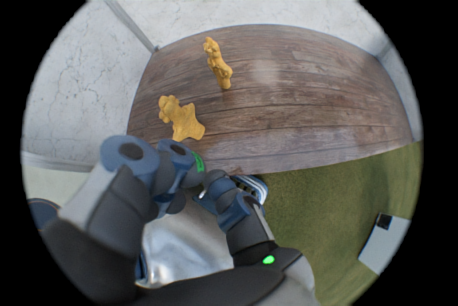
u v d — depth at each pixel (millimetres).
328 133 230
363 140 193
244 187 779
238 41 342
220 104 303
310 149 237
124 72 322
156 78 391
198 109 314
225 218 73
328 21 186
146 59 435
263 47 314
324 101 243
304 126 248
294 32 304
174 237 130
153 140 332
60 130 107
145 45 389
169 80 367
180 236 133
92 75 181
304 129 247
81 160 182
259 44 320
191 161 55
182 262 111
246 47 327
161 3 191
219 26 383
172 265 108
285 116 263
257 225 57
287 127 258
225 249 134
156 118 344
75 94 138
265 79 290
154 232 129
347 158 205
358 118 205
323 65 256
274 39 313
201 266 109
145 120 356
